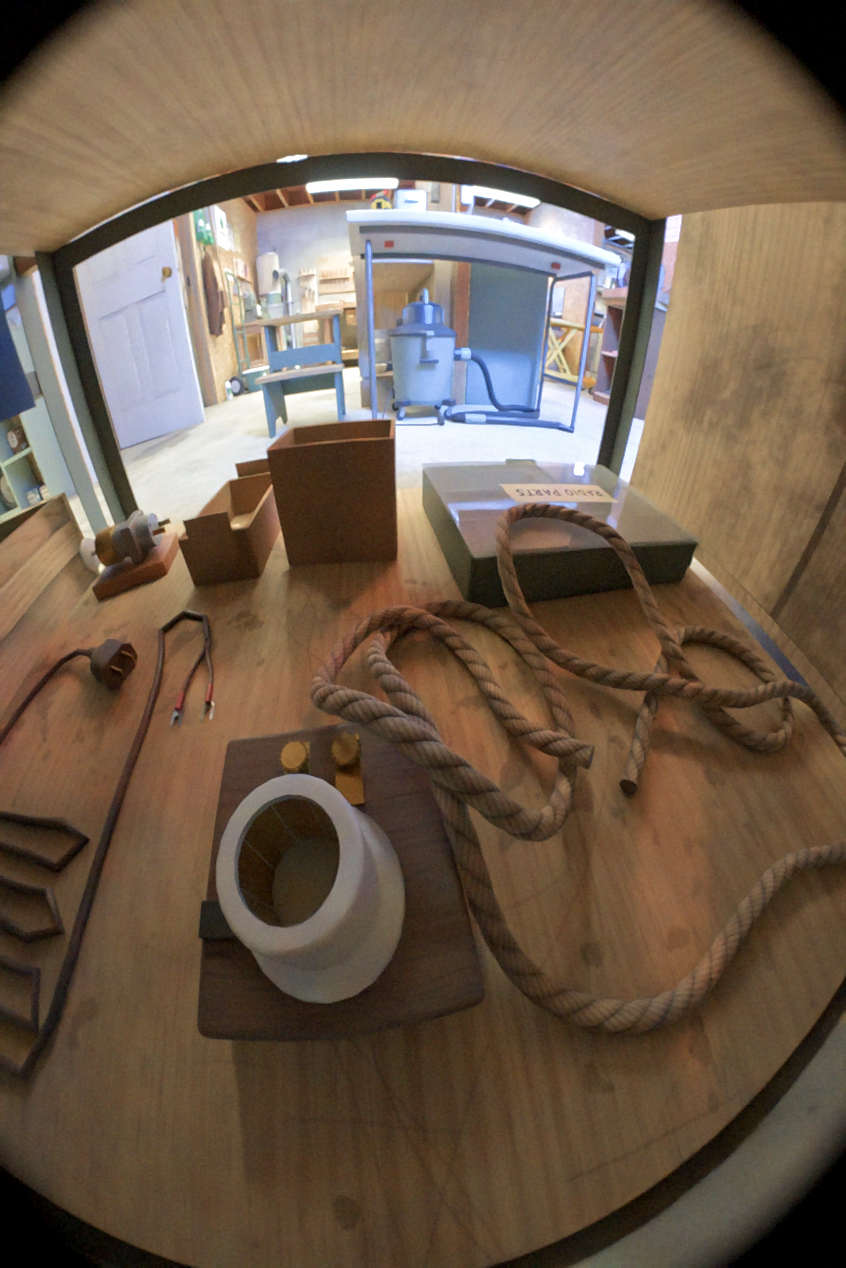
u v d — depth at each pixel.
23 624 0.257
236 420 1.819
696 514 0.353
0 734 0.145
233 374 3.121
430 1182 0.053
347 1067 0.079
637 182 0.172
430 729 0.123
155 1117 0.053
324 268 3.836
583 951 0.102
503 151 0.185
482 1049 0.083
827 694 0.185
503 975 0.100
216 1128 0.057
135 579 0.279
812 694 0.155
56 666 0.197
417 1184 0.052
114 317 1.349
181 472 1.104
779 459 0.218
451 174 0.213
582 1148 0.054
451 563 0.275
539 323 1.528
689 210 0.176
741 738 0.152
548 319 1.426
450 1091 0.074
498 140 0.170
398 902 0.092
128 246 1.135
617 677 0.182
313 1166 0.055
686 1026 0.073
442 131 0.166
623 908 0.111
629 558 0.217
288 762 0.127
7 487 1.009
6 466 0.913
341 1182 0.052
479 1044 0.084
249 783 0.127
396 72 0.103
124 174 0.121
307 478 0.246
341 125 0.153
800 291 0.139
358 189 3.278
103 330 1.365
